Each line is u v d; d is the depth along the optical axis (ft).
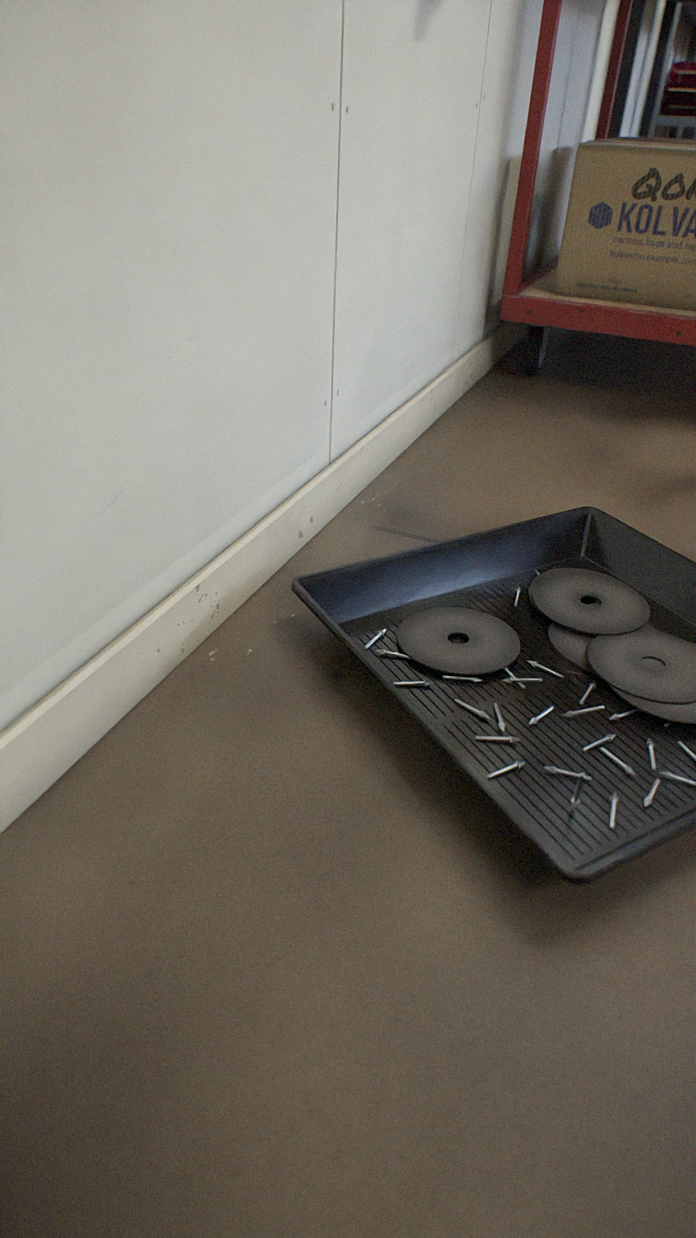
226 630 2.656
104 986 1.587
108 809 1.976
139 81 1.737
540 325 4.852
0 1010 1.537
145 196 1.848
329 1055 1.491
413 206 3.430
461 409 4.683
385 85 2.875
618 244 4.658
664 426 4.578
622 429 4.505
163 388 2.100
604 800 2.062
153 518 2.209
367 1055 1.494
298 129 2.399
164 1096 1.418
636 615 2.752
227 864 1.850
